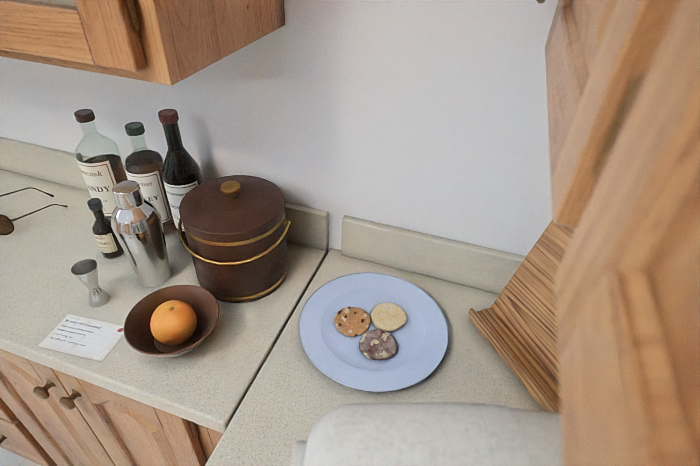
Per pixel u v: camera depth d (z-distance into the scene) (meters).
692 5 0.146
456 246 0.860
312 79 0.775
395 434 0.311
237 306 0.852
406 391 0.719
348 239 0.942
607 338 0.152
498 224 0.823
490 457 0.295
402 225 0.898
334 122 0.811
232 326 0.813
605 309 0.160
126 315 0.827
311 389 0.717
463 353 0.781
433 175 0.808
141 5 0.458
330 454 0.306
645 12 0.207
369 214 0.909
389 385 0.704
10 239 0.988
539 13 0.607
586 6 0.364
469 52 0.665
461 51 0.668
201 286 0.871
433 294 0.891
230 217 0.767
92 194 0.967
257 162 0.927
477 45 0.656
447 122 0.740
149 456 0.940
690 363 0.115
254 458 0.629
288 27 0.735
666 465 0.107
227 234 0.745
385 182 0.851
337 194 0.906
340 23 0.703
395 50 0.700
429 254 0.893
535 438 0.308
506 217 0.809
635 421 0.121
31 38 0.506
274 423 0.670
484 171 0.770
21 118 1.093
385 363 0.748
